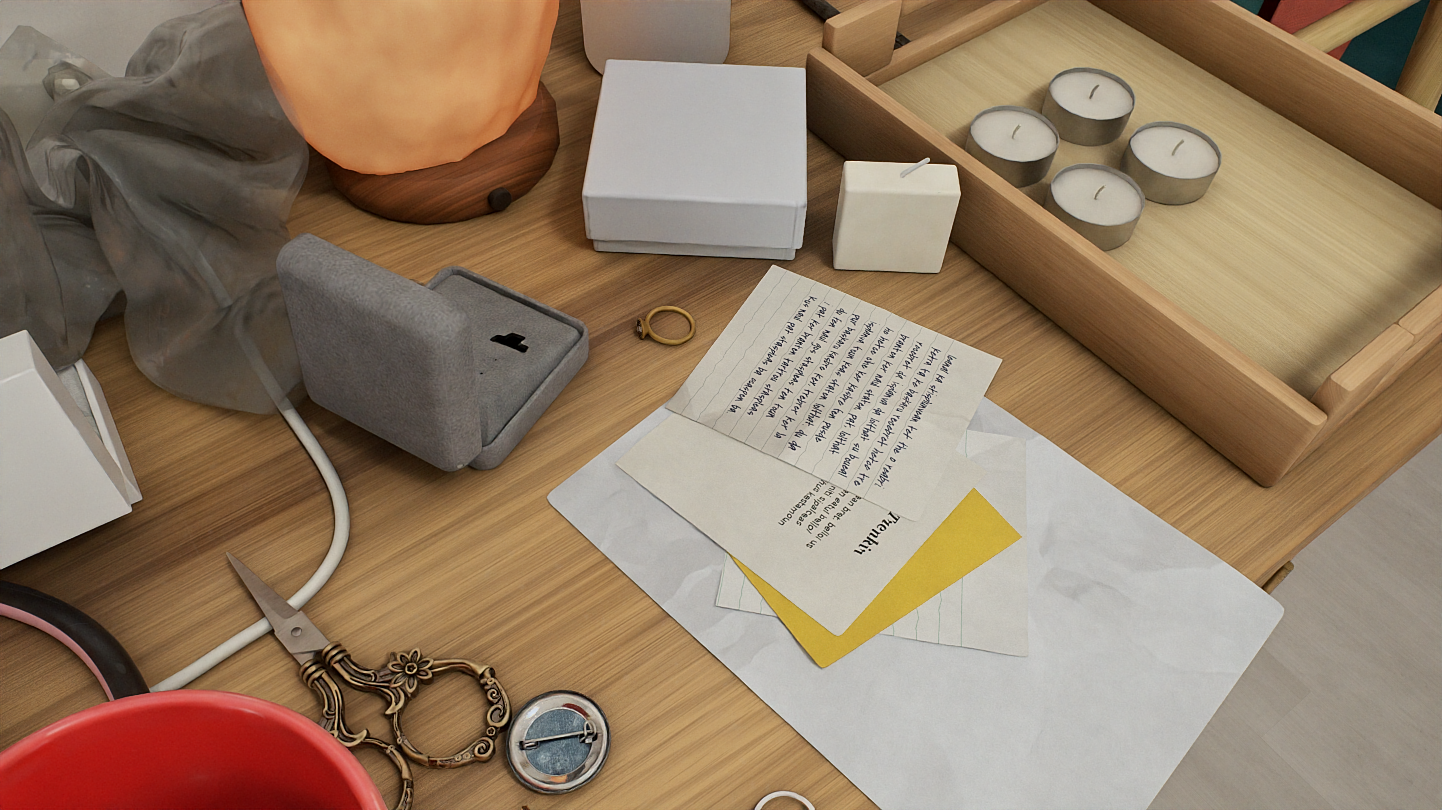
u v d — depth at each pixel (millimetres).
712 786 319
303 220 462
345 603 353
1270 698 1261
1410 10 1288
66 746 231
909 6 488
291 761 242
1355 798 1192
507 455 387
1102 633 350
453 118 422
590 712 327
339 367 353
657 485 381
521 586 358
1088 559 367
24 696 332
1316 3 870
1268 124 501
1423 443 411
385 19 375
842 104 474
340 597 354
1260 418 371
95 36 505
